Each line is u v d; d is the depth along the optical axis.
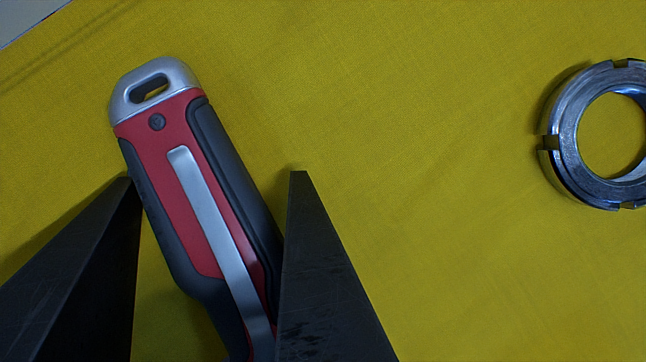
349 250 0.156
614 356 0.160
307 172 0.141
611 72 0.142
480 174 0.154
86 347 0.112
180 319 0.157
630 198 0.145
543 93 0.152
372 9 0.149
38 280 0.109
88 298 0.114
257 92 0.151
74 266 0.113
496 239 0.156
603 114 0.153
